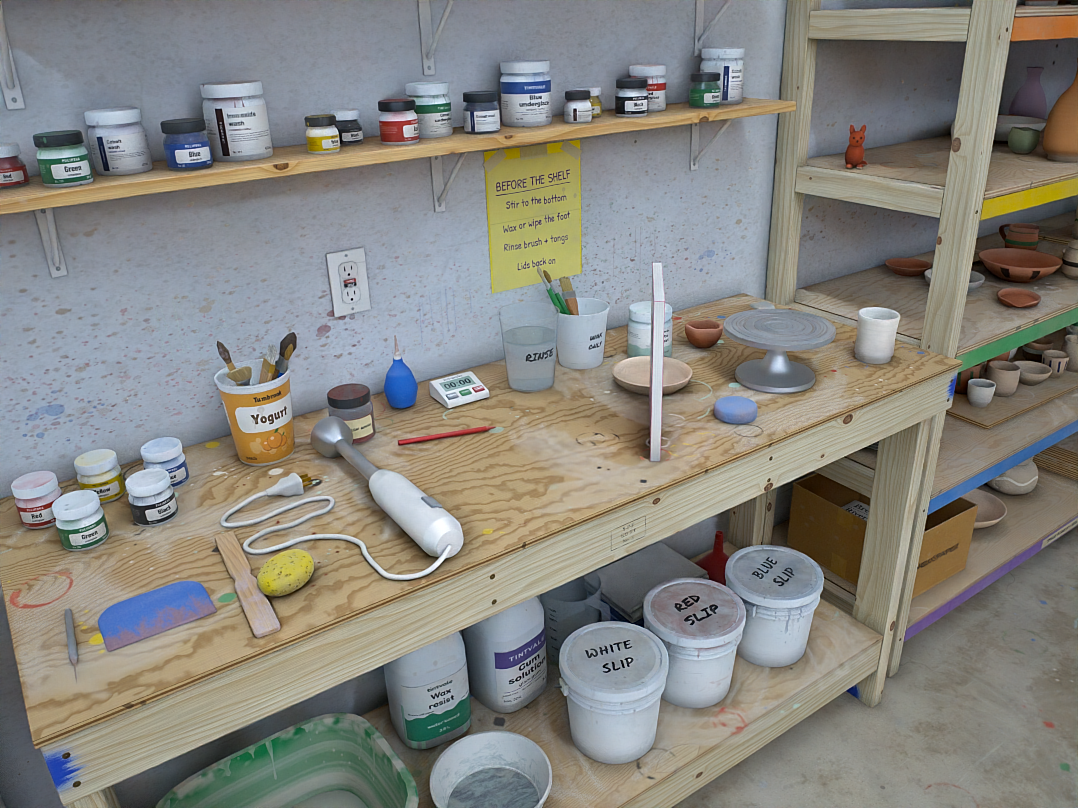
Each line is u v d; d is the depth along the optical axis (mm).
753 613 1821
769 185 2046
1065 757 1904
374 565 1101
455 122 1530
